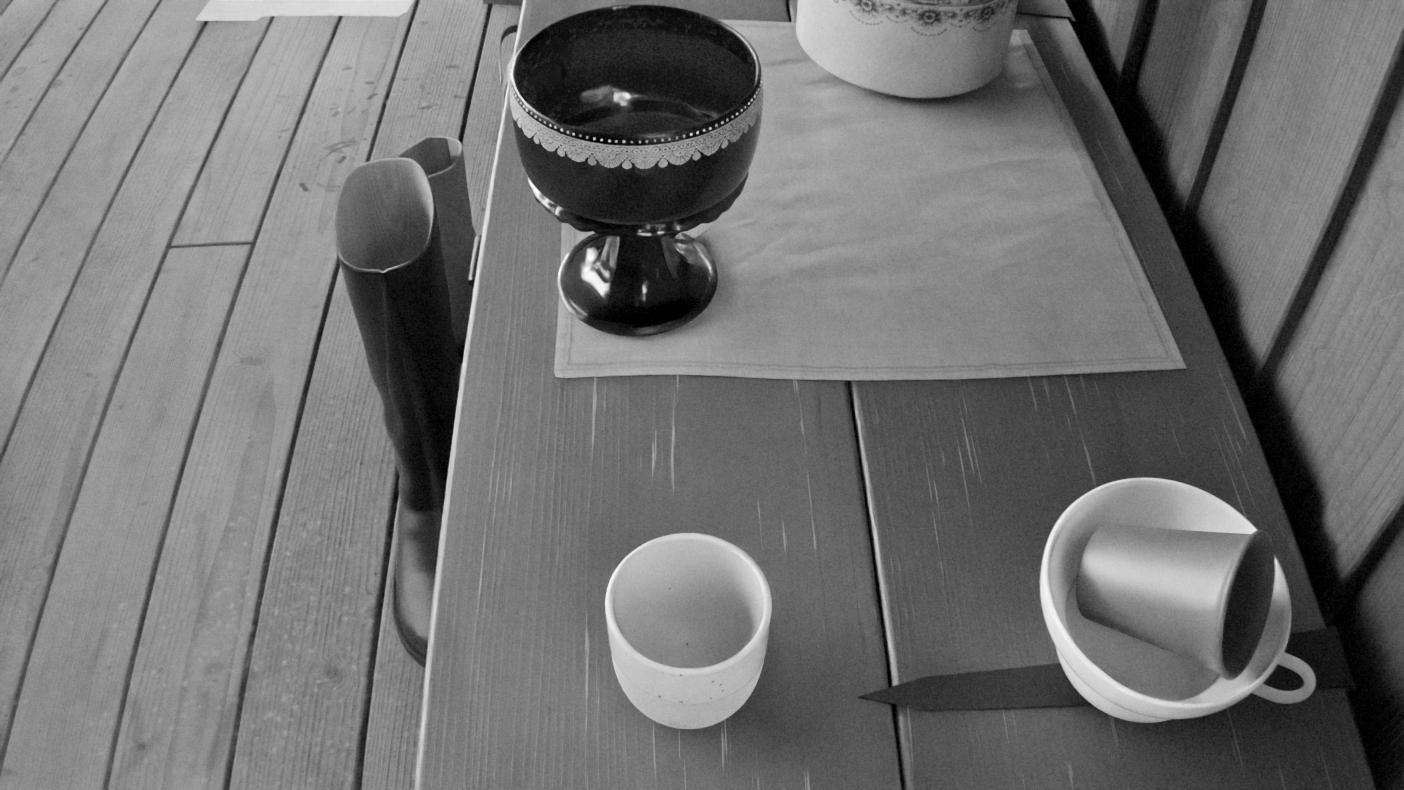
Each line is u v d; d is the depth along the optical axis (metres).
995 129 0.744
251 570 1.065
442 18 1.716
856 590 0.515
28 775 0.903
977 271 0.652
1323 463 0.580
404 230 0.969
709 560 0.462
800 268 0.648
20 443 1.152
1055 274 0.653
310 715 0.970
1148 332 0.626
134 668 0.987
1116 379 0.603
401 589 1.015
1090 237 0.676
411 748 0.957
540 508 0.539
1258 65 0.634
